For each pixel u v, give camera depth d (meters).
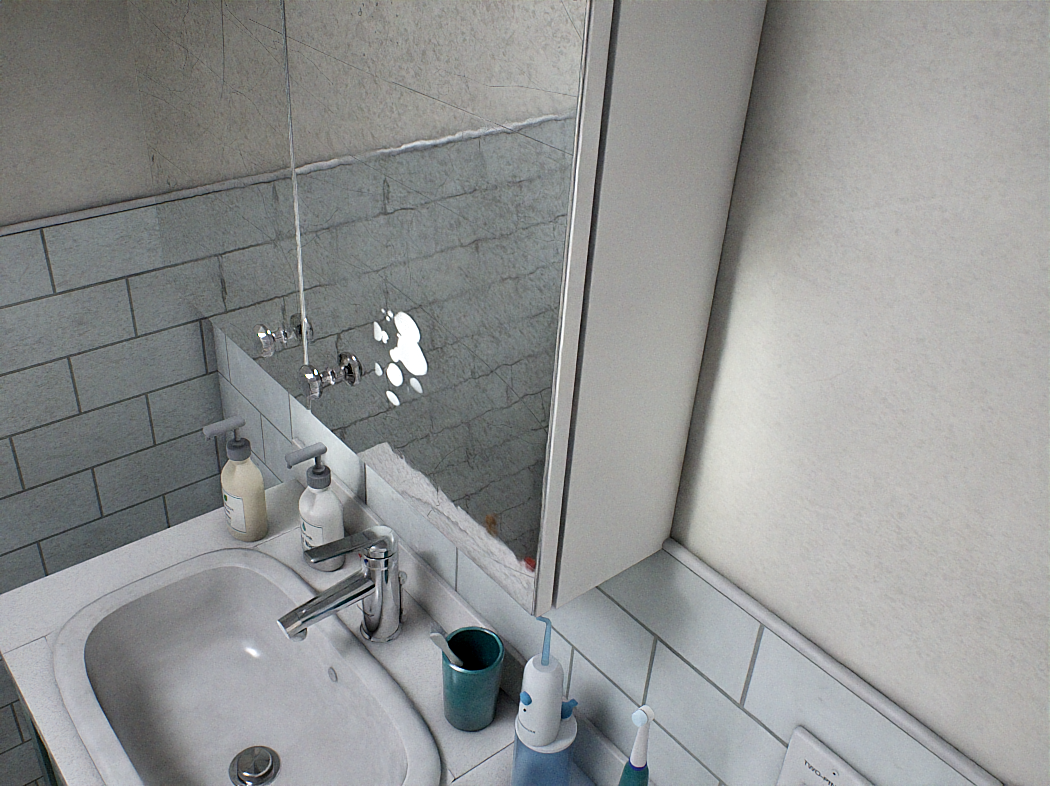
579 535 0.769
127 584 1.262
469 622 1.179
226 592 1.317
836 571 0.731
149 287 1.475
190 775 1.184
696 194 0.670
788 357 0.705
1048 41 0.510
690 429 0.805
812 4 0.606
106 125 1.338
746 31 0.628
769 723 0.828
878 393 0.655
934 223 0.589
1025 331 0.566
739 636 0.824
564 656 1.050
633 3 0.555
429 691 1.159
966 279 0.584
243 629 1.337
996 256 0.566
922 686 0.702
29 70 1.247
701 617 0.855
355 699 1.183
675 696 0.919
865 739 0.749
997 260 0.566
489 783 1.061
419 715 1.118
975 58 0.541
